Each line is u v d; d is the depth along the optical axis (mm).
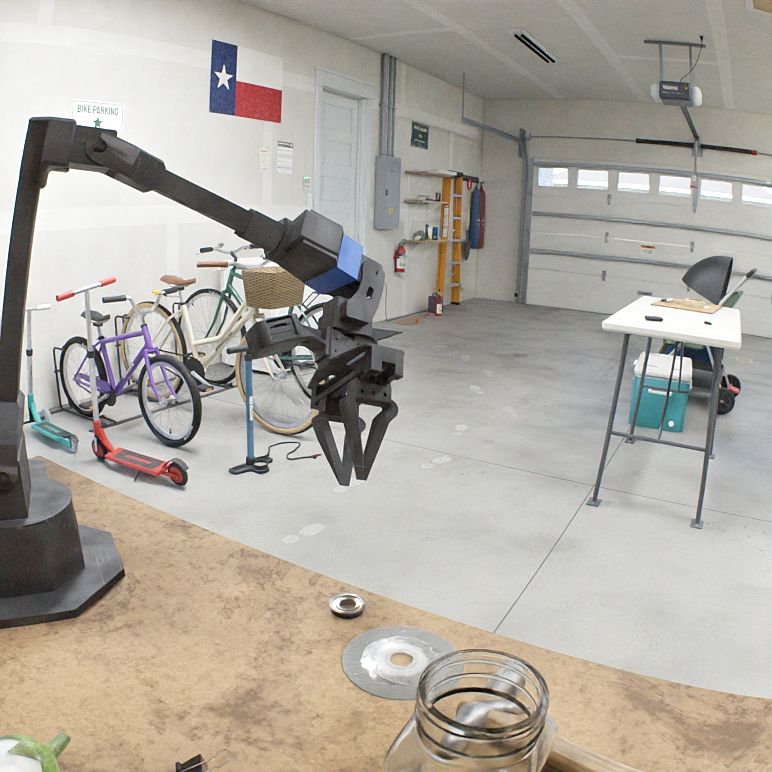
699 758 382
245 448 3496
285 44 5360
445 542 2559
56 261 3882
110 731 412
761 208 7444
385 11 5100
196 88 4611
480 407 4367
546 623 2018
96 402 3083
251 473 3170
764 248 7540
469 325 7501
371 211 7046
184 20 4340
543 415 4228
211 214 594
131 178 531
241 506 2811
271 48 5220
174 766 388
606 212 8599
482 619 2047
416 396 4580
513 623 2023
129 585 609
